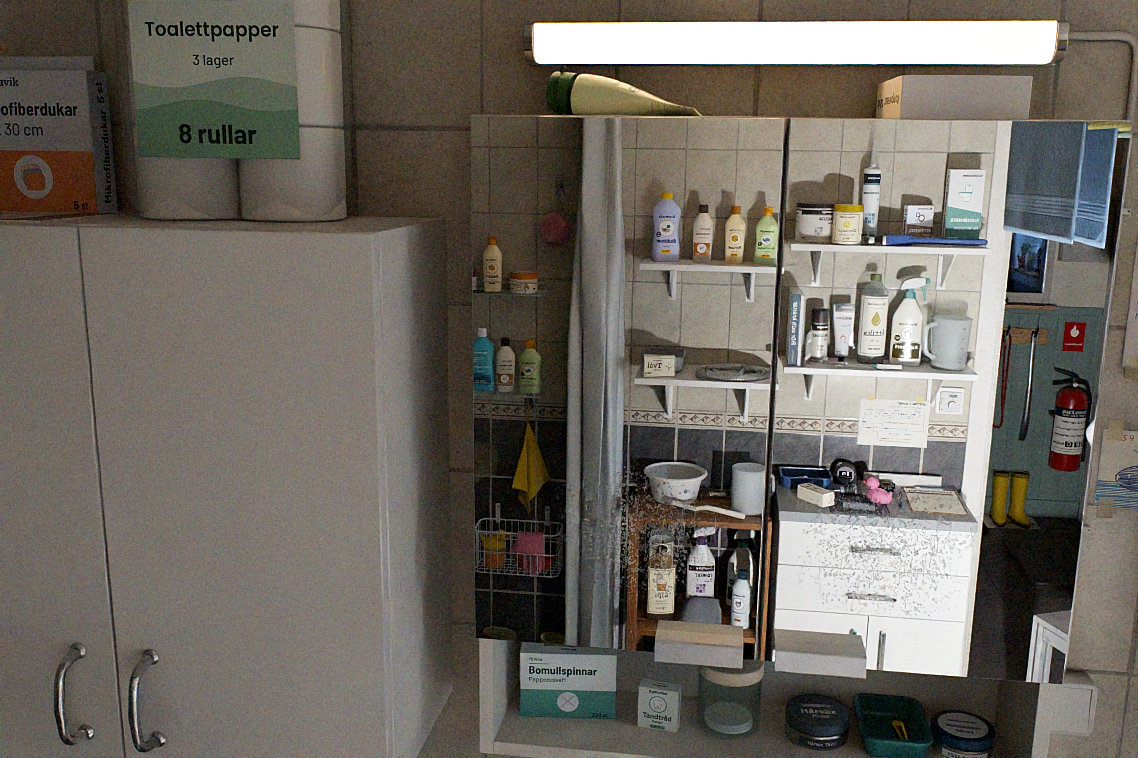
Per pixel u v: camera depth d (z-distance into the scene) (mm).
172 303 1007
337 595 1048
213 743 1106
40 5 1221
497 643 1168
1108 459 1152
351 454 1013
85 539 1076
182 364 1019
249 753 1102
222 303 999
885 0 1088
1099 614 1192
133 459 1049
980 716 1225
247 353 1006
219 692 1092
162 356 1020
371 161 1204
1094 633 1198
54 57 1178
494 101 1168
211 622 1075
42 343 1036
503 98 1166
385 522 1037
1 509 1083
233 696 1090
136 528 1065
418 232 1099
